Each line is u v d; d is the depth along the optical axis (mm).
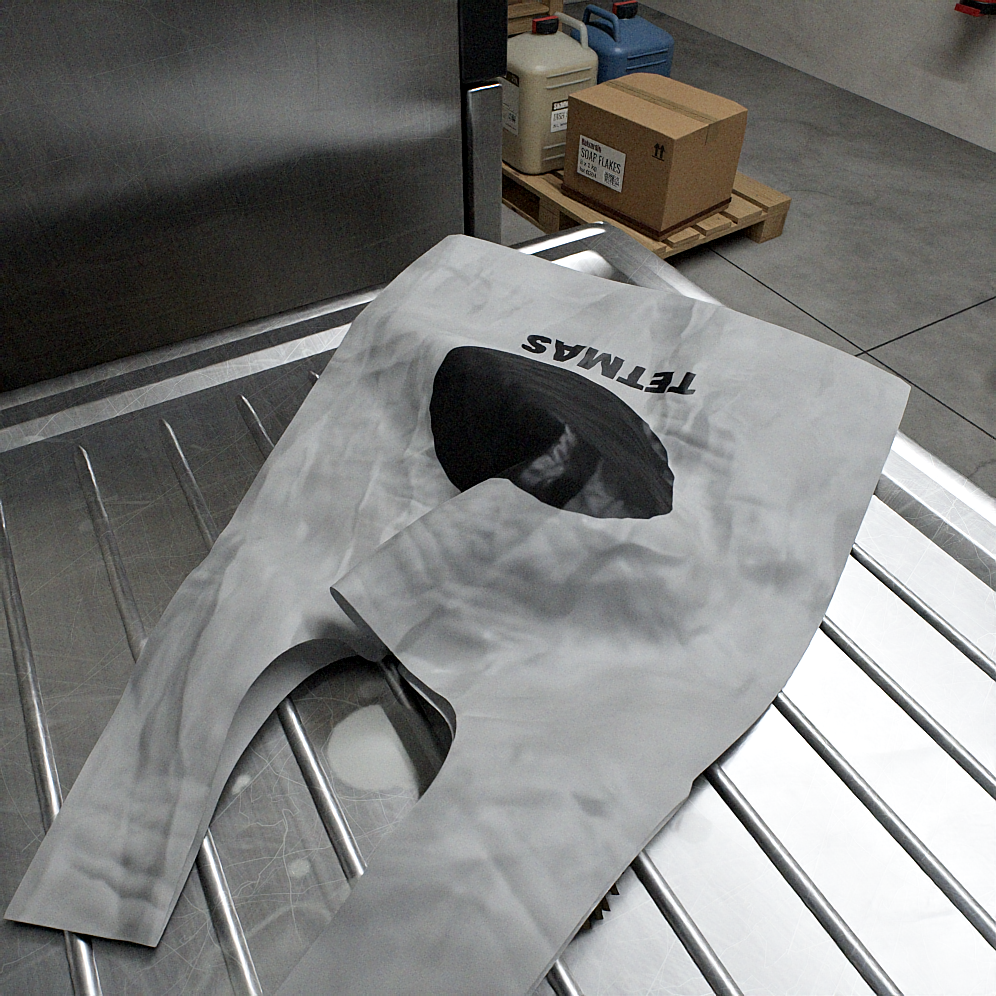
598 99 2117
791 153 2834
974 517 393
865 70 3167
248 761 309
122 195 534
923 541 390
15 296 540
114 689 331
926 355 1999
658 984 258
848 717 324
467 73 603
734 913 273
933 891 278
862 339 2045
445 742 315
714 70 3419
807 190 2632
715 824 294
